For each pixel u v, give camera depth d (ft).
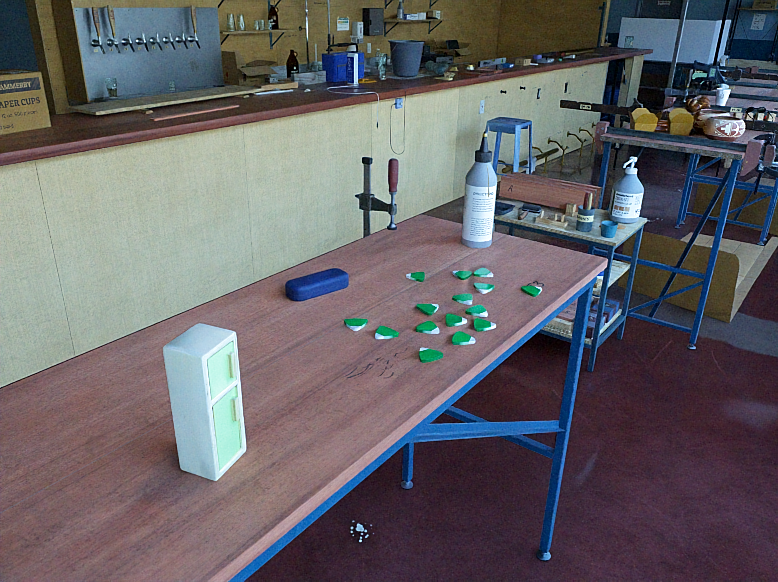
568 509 7.904
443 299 5.007
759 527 7.694
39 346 10.367
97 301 10.984
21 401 3.664
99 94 16.816
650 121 11.079
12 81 9.862
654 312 11.795
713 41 30.191
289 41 22.795
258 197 13.307
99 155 10.329
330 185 15.012
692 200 20.311
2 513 2.881
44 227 9.926
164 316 12.192
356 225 16.206
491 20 33.271
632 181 10.470
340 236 15.808
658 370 10.920
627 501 8.050
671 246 12.817
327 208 15.142
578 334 6.019
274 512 2.919
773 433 9.382
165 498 2.986
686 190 17.294
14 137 9.760
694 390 10.380
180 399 2.961
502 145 21.413
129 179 10.862
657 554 7.288
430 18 28.101
